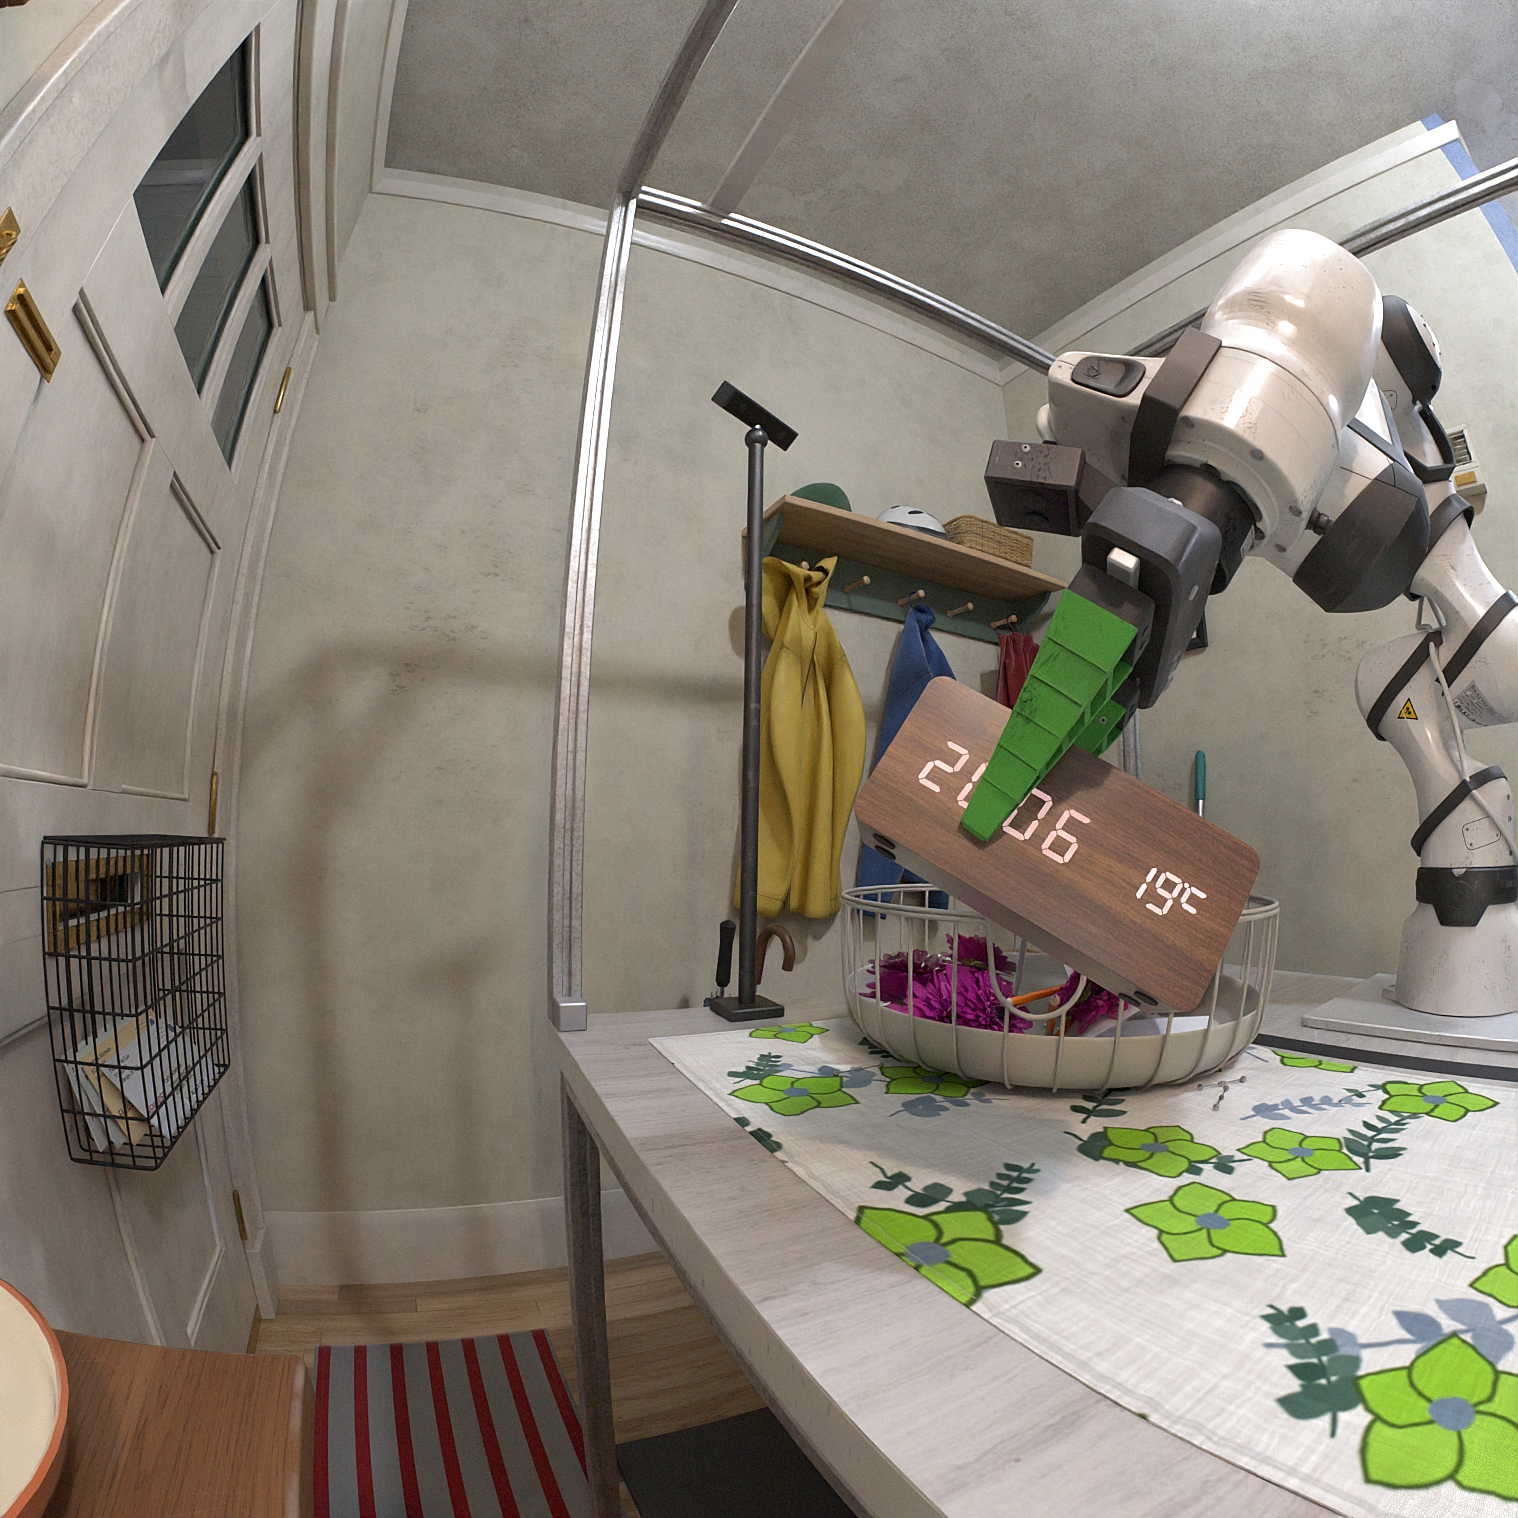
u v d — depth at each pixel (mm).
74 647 523
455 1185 1284
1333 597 299
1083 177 1314
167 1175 705
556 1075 1403
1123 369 248
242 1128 1053
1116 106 1055
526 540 1448
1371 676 565
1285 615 1339
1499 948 413
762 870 1554
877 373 1930
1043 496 275
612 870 1492
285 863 1198
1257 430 208
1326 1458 95
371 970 1257
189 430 703
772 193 1517
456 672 1371
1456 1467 63
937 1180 334
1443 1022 424
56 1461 60
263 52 434
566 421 1499
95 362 431
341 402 1271
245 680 1131
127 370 486
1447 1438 75
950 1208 302
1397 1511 62
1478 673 435
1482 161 659
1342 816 1208
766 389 1748
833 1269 256
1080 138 1186
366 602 1293
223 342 747
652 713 1554
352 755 1270
